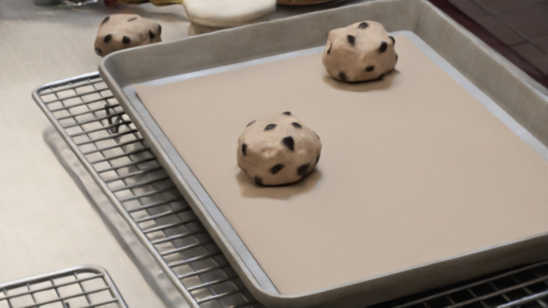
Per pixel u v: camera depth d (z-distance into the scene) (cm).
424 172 96.6
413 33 114.1
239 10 116.6
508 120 102.0
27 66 118.0
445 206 93.0
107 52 115.9
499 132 100.6
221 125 103.0
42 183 102.4
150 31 115.8
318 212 93.0
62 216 98.7
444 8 345.3
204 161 98.9
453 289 86.1
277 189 95.5
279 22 111.8
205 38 110.2
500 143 99.3
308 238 90.6
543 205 92.6
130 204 99.7
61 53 119.7
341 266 87.9
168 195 100.4
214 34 110.4
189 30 120.0
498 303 88.4
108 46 115.5
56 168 104.1
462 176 95.9
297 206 93.7
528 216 91.6
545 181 95.0
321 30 112.8
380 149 99.3
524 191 94.1
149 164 104.1
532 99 100.6
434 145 99.5
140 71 108.9
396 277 83.1
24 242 96.2
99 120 105.6
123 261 93.9
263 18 117.4
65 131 104.1
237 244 90.4
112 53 108.3
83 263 93.9
